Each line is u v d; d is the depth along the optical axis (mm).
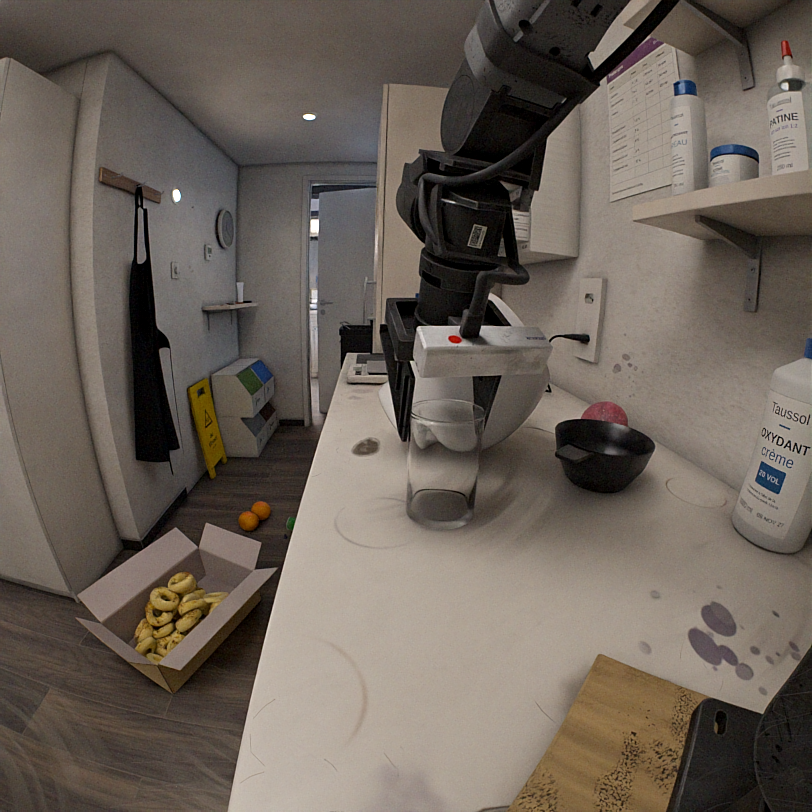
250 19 911
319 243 3148
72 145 962
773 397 269
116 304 1316
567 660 194
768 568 241
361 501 383
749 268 354
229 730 786
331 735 150
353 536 324
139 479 1516
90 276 1138
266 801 111
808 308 278
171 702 828
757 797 51
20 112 663
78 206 1051
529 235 780
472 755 140
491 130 198
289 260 2837
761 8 196
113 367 1326
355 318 3247
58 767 505
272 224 2739
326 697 172
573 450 379
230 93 1445
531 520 352
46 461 1033
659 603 230
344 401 731
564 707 162
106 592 990
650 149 499
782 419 254
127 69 1007
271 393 2996
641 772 108
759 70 250
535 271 1029
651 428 574
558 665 191
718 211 293
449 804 116
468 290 265
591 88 152
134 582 1082
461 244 245
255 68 1255
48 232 959
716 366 431
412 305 328
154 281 1610
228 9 832
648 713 138
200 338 2223
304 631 218
